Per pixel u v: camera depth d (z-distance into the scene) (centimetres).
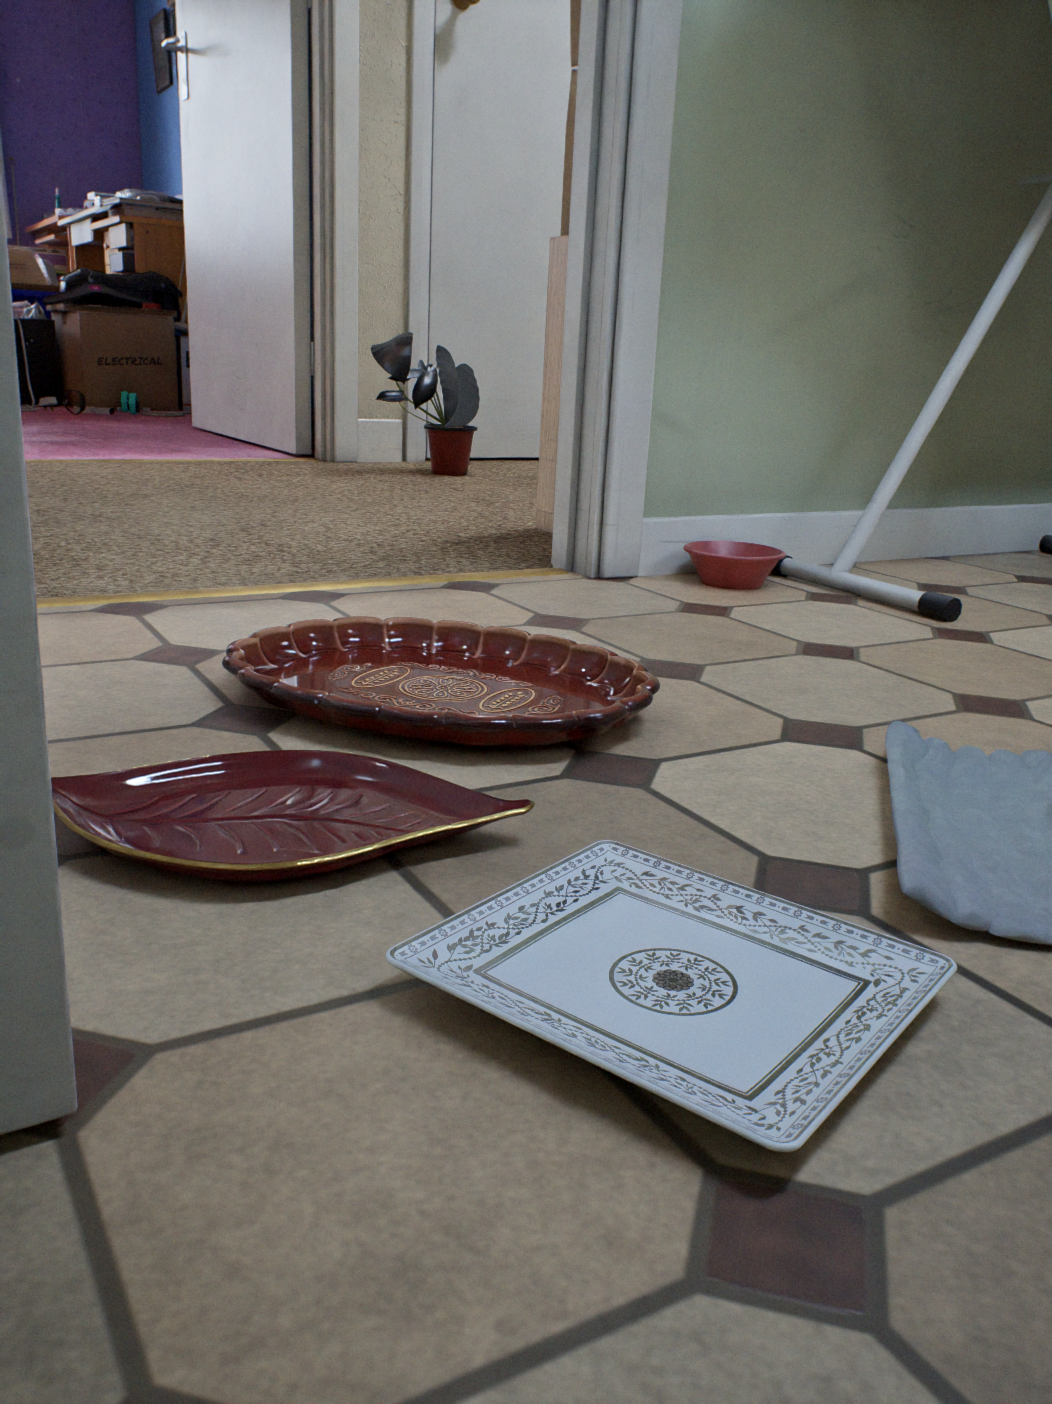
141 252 442.8
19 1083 39.8
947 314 166.6
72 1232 37.0
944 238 162.2
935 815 71.7
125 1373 32.1
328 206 254.8
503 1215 38.7
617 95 132.3
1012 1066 48.4
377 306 266.6
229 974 52.4
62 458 253.0
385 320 268.5
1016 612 140.1
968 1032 50.7
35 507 182.7
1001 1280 37.0
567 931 56.0
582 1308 35.1
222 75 288.2
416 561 153.5
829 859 67.7
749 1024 49.0
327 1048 47.3
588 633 119.0
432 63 256.4
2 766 36.6
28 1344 32.9
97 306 398.1
